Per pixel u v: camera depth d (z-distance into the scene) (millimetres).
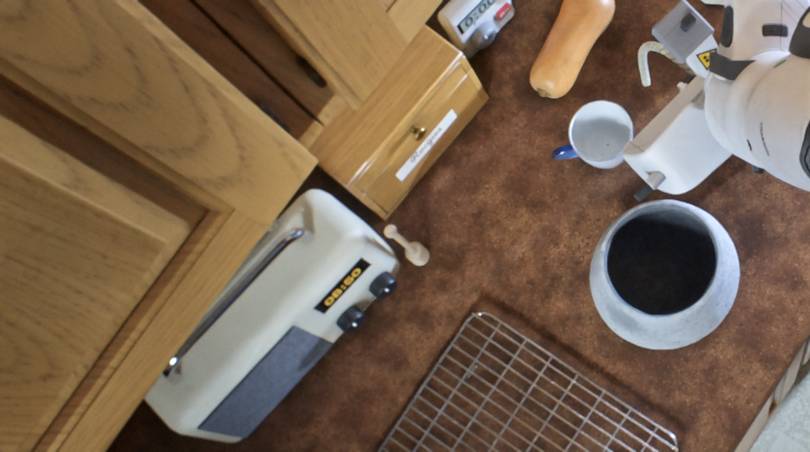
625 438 1154
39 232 530
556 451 1151
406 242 1151
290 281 1047
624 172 1234
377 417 1163
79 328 600
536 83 1227
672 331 1086
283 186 716
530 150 1242
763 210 1219
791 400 2065
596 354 1179
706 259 1175
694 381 1169
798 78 764
